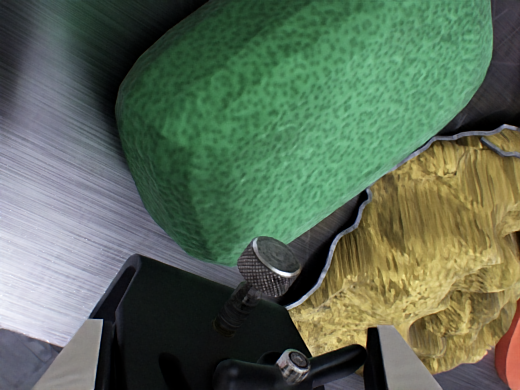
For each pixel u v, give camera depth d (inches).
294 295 18.43
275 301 18.23
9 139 13.70
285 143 13.82
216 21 13.72
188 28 13.80
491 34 15.26
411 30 14.08
